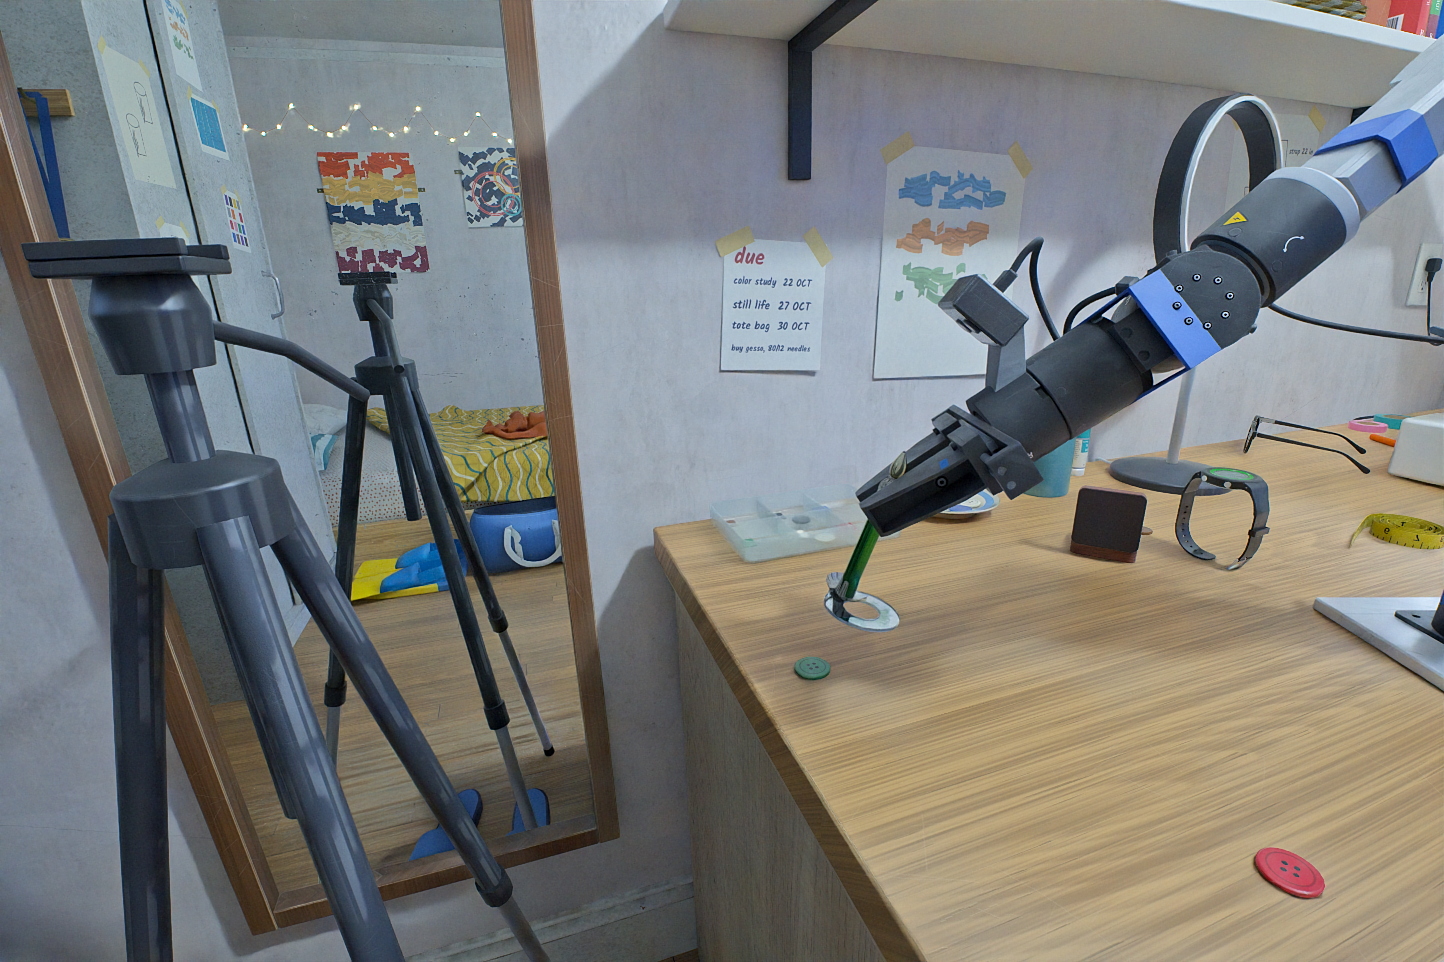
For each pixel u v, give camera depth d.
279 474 0.360
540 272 0.629
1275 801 0.332
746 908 0.640
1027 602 0.551
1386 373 1.179
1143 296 0.337
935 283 0.804
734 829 0.646
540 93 0.584
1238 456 0.956
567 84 0.612
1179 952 0.259
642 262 0.684
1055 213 0.833
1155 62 0.745
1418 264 1.110
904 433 0.857
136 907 0.389
